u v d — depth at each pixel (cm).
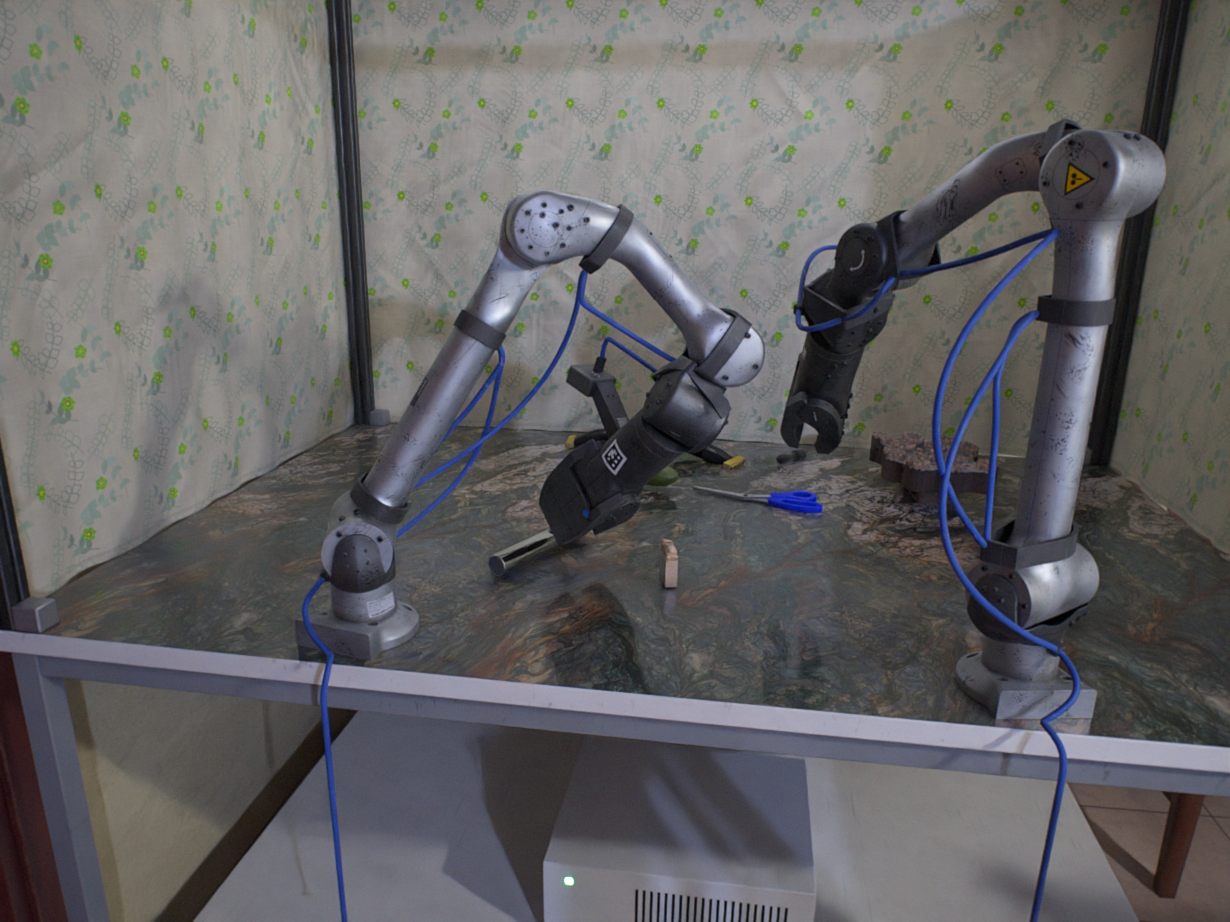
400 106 158.8
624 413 103.6
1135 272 144.8
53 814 97.3
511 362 168.7
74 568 103.1
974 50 142.3
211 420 127.7
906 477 128.5
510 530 119.7
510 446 160.2
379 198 163.8
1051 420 73.5
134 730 129.3
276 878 135.2
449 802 153.3
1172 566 111.1
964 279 152.0
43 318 96.2
